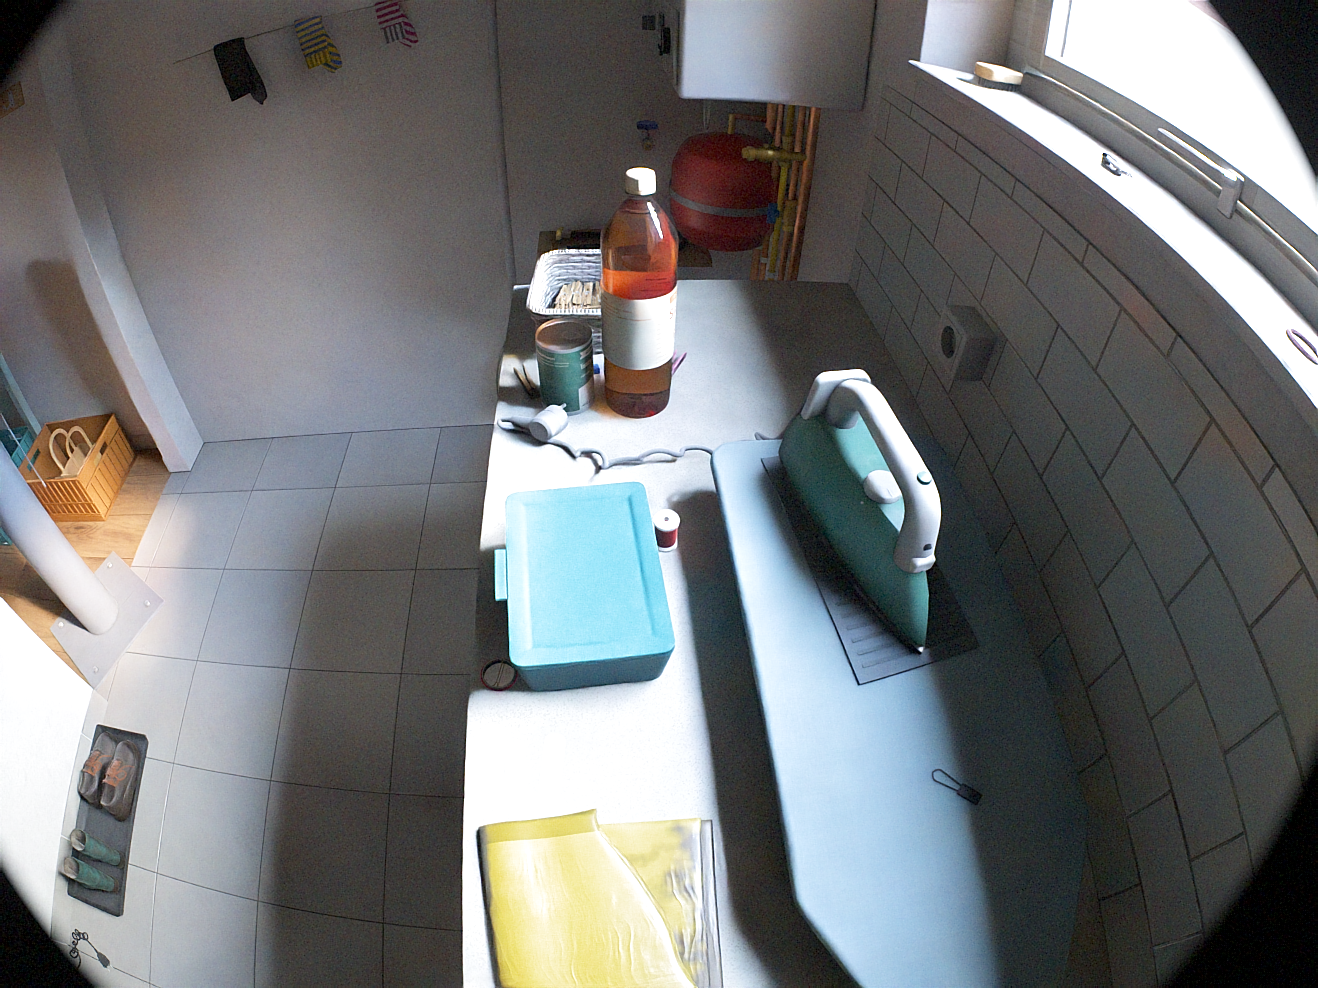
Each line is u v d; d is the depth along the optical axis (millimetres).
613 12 1309
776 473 737
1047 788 470
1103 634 516
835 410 667
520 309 1102
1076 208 521
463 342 1990
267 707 1492
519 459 858
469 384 2109
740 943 461
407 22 1242
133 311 1674
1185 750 372
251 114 1364
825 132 1208
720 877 507
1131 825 420
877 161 978
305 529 1911
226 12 1130
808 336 1057
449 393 2128
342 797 1348
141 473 2067
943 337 769
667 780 574
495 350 2022
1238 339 334
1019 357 662
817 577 641
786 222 1308
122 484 2017
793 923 472
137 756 1307
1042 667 619
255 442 2180
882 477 620
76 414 1993
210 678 1530
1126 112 532
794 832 469
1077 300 541
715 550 761
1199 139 427
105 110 1216
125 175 1386
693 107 1506
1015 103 656
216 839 1215
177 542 1851
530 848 512
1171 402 420
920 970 372
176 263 1641
